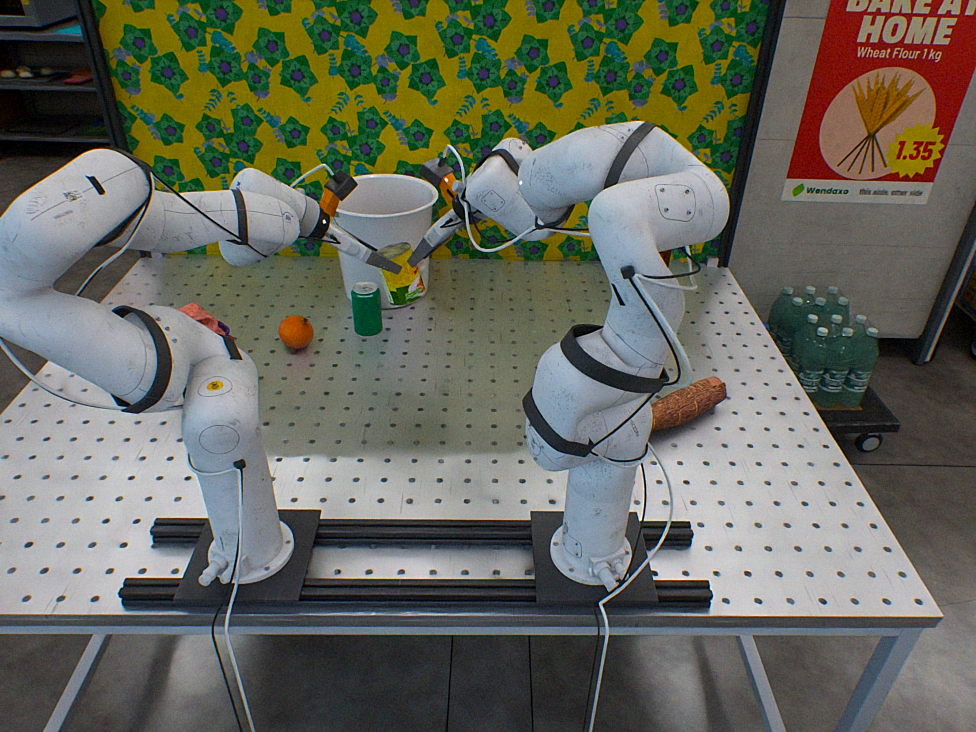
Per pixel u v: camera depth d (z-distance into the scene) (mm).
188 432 931
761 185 2857
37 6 4717
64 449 1363
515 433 1438
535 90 1832
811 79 2638
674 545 1203
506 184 1091
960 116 2712
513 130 1886
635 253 767
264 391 1531
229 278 1946
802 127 2733
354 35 1755
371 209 1919
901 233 2968
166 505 1251
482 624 1096
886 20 2531
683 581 1108
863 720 1275
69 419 1437
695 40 1775
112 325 862
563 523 1106
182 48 1764
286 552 1113
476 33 1757
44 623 1077
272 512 1070
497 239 2053
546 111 1861
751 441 1437
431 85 1821
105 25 1733
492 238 2051
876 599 1127
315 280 1950
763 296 3127
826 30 2549
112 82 1803
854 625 1113
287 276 1967
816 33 2555
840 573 1173
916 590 1143
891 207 2907
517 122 1875
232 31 1746
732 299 1925
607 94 1841
